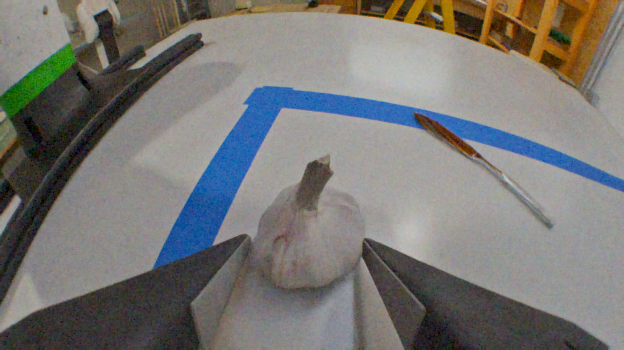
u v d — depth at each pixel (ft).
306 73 0.934
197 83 0.943
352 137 0.671
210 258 0.274
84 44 3.351
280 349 0.339
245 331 0.359
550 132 0.722
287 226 0.341
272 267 0.327
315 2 3.880
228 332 0.355
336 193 0.393
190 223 0.503
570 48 2.380
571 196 0.489
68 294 0.343
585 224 0.410
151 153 0.662
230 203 0.537
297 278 0.330
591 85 1.064
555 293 0.315
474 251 0.432
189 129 0.726
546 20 2.271
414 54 1.116
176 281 0.196
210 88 0.898
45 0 0.326
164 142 0.692
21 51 0.316
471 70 1.047
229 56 1.122
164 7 6.836
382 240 0.470
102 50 2.956
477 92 0.881
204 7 8.763
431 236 0.467
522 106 0.844
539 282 0.348
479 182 0.554
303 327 0.365
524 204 0.495
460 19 7.125
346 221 0.353
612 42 0.662
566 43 2.348
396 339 0.339
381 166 0.599
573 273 0.328
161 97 0.897
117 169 0.624
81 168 0.639
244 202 0.540
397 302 0.225
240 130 0.705
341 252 0.332
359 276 0.424
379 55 1.074
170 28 7.669
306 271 0.320
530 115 0.797
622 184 0.484
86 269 0.400
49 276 0.359
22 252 0.366
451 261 0.425
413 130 0.690
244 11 4.039
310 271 0.319
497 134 0.687
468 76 0.987
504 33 5.292
